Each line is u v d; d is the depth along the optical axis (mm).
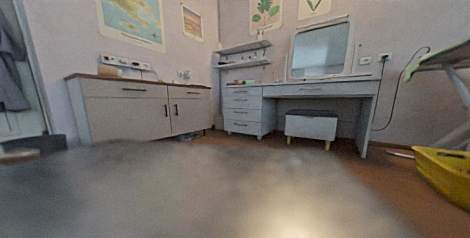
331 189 256
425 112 1144
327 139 1158
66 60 943
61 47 920
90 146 482
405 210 549
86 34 1004
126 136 979
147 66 1319
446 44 1037
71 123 993
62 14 909
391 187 695
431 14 1050
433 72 1089
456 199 566
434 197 624
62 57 928
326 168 336
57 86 925
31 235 167
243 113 1516
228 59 2065
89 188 255
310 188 259
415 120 1180
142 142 531
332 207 213
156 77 1428
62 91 944
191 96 1389
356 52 1189
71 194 239
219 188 257
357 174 816
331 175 304
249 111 1472
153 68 1395
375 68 1257
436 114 1115
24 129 1021
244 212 203
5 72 856
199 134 1739
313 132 1201
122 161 367
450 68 747
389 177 786
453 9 997
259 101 1393
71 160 371
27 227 177
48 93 899
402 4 1116
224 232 172
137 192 245
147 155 408
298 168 335
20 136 1012
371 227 180
